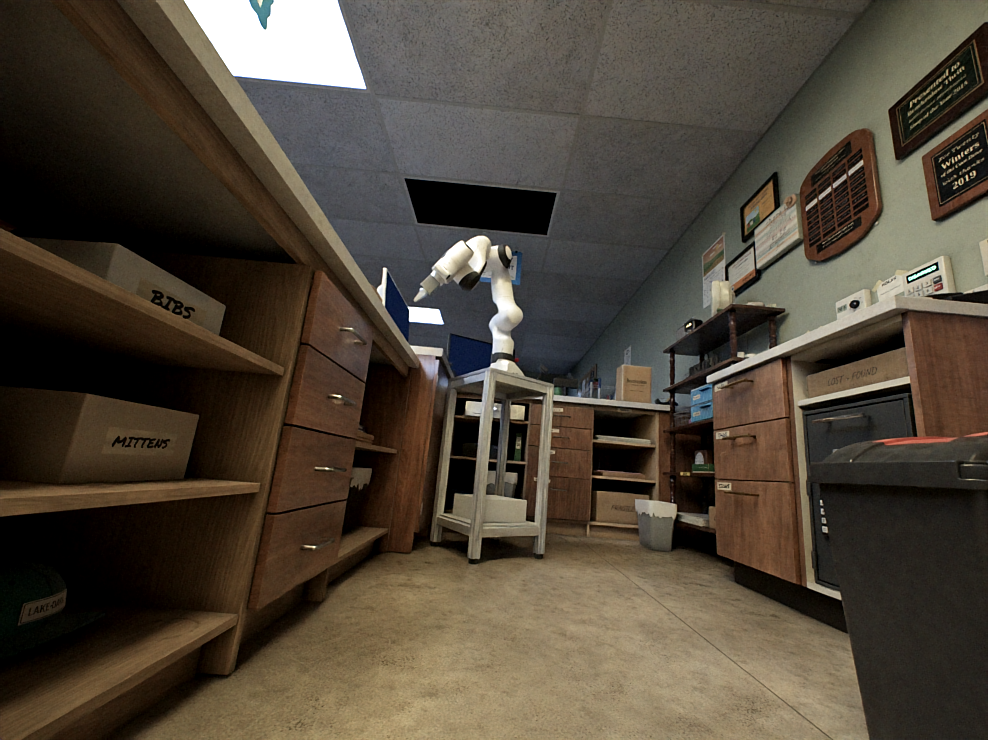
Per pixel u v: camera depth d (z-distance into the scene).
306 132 2.547
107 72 0.471
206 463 0.716
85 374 0.742
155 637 0.563
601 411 2.941
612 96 2.135
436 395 1.837
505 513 1.761
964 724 0.507
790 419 1.350
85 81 0.485
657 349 3.572
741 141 2.343
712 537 2.443
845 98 1.730
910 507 0.574
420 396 1.784
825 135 1.825
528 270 4.046
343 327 0.924
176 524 0.693
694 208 2.939
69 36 0.432
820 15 1.695
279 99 2.327
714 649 0.937
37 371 0.740
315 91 2.252
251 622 0.794
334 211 3.347
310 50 2.034
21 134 0.581
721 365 1.994
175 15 0.412
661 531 2.259
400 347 1.498
